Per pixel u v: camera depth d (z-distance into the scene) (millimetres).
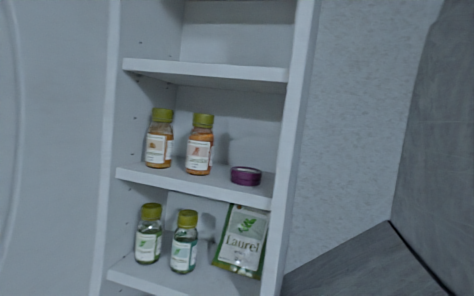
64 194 369
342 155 505
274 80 345
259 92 524
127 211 473
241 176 397
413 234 380
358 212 504
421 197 368
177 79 465
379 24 474
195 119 423
